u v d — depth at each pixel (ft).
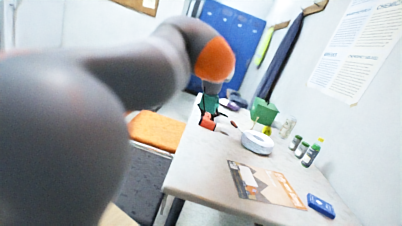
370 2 3.812
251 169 2.721
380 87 2.965
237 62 13.191
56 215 0.699
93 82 0.824
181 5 7.404
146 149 4.144
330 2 5.382
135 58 1.104
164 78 1.195
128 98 1.186
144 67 1.123
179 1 7.362
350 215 2.568
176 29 1.529
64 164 0.636
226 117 4.409
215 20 12.392
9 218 0.697
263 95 7.286
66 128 0.641
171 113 9.927
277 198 2.328
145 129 4.531
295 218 2.141
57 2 7.201
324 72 4.504
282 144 4.087
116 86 1.111
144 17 7.627
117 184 0.863
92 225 0.906
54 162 0.623
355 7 4.216
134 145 4.124
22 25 6.242
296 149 4.107
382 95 2.887
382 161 2.560
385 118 2.721
